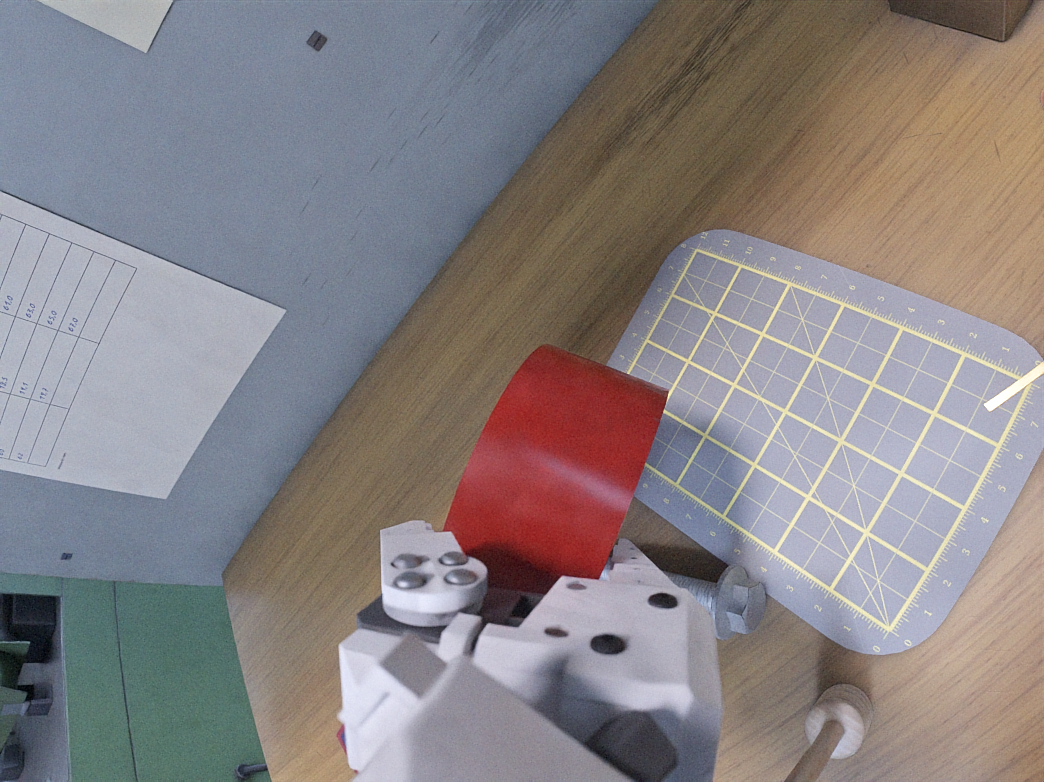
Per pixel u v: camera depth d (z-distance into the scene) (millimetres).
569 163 339
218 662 860
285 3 241
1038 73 183
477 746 52
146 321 310
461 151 347
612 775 59
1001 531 164
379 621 101
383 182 335
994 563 162
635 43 332
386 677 56
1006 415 169
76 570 402
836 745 145
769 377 228
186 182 274
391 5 267
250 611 440
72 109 219
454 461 333
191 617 889
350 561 371
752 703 199
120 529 401
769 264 240
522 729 58
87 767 592
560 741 59
